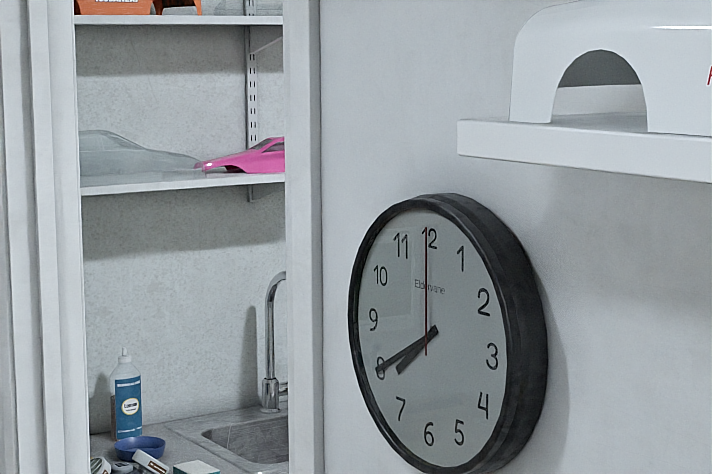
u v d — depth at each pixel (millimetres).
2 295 2224
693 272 952
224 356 3263
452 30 1162
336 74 1324
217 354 3251
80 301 2282
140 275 3114
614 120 789
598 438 1050
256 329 3303
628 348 1014
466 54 1148
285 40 1382
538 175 1083
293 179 1386
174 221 3145
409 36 1215
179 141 3128
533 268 1098
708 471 956
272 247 3300
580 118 810
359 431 1344
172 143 3119
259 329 3308
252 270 3277
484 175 1142
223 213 3214
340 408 1371
